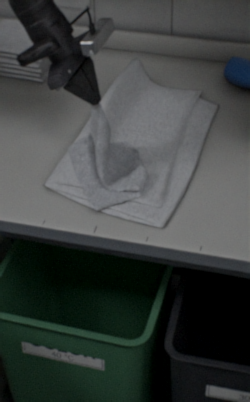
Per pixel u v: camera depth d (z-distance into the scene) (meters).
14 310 1.904
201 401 1.700
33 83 1.808
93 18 1.920
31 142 1.622
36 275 2.026
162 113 1.670
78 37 1.318
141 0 1.855
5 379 2.183
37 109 1.721
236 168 1.542
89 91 1.367
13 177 1.530
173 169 1.528
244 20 1.819
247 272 1.355
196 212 1.439
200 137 1.616
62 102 1.742
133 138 1.597
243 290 1.931
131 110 1.665
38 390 1.878
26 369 1.828
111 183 1.465
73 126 1.667
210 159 1.567
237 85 1.778
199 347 2.092
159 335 1.934
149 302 2.059
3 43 1.790
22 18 1.291
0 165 1.561
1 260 1.947
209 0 1.810
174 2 1.836
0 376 2.124
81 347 1.699
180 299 1.724
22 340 1.748
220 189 1.491
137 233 1.396
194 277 1.914
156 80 1.811
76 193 1.471
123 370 1.714
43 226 1.417
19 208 1.455
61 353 1.737
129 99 1.680
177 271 2.329
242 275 1.416
